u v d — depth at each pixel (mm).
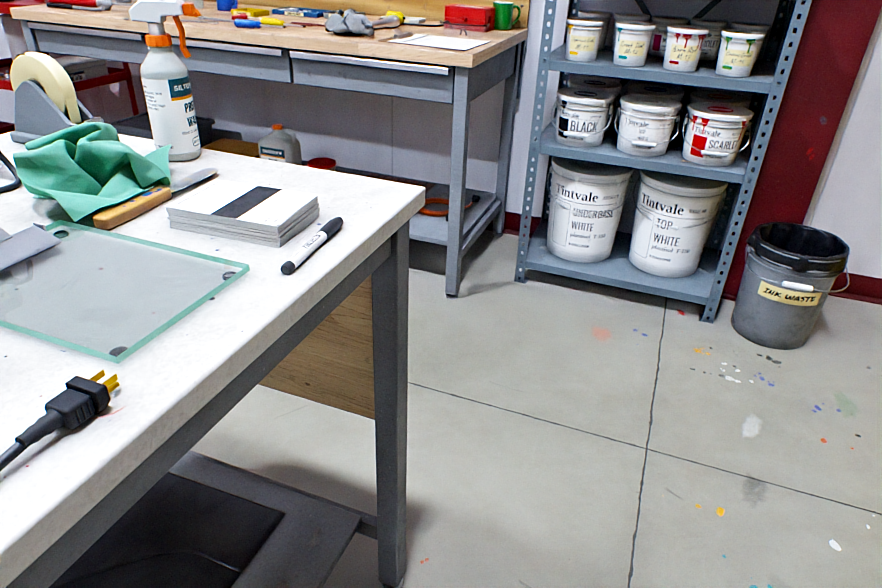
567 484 1590
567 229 2402
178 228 747
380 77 2069
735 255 2362
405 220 854
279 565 1139
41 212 778
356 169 3016
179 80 906
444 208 2629
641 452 1698
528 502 1536
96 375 474
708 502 1554
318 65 2132
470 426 1765
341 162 3117
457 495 1547
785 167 2152
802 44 1964
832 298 2474
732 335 2218
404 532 1258
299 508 1252
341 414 1790
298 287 638
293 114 3090
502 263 2641
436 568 1368
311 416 1778
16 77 970
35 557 388
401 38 2082
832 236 2106
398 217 828
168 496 1263
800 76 2007
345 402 1157
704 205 2205
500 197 2774
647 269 2391
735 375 2013
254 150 2871
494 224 2848
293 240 733
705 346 2152
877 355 2139
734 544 1448
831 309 2399
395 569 1269
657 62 2105
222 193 776
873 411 1880
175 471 1325
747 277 2148
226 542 1173
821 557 1425
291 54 2120
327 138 3082
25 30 2530
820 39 1940
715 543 1449
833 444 1750
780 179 2176
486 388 1914
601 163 2372
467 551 1408
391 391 1035
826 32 1926
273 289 633
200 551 1155
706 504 1548
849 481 1630
